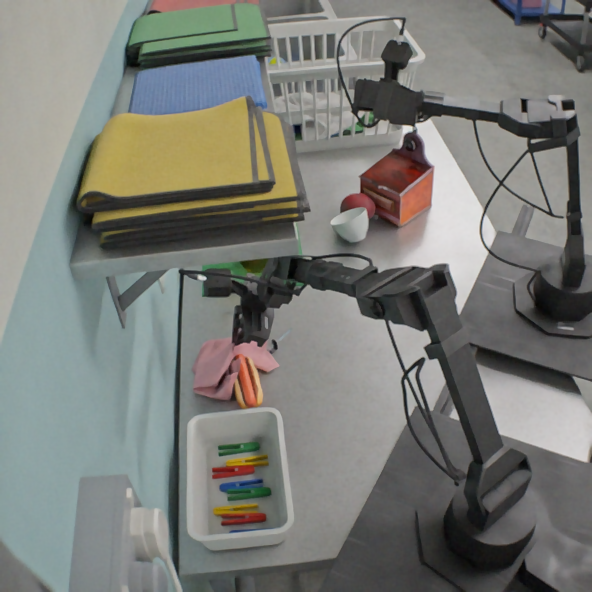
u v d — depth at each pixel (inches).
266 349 50.72
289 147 28.80
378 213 62.66
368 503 38.59
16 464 17.75
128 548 22.06
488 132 146.01
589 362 45.96
